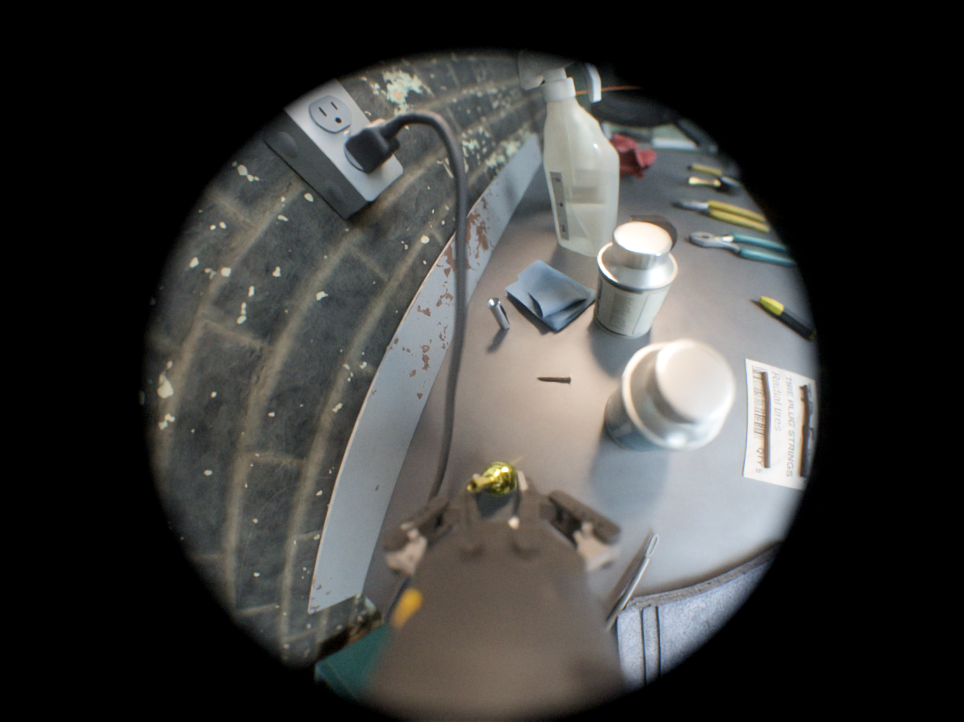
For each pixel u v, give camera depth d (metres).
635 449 0.142
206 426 0.084
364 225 0.161
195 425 0.076
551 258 0.272
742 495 0.095
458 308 0.126
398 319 0.232
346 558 0.189
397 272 0.215
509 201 0.337
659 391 0.085
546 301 0.217
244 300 0.095
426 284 0.226
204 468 0.081
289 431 0.145
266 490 0.127
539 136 0.438
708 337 0.150
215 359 0.086
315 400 0.164
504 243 0.330
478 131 0.230
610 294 0.155
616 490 0.152
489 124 0.243
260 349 0.115
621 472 0.156
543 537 0.087
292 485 0.150
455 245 0.109
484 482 0.142
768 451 0.089
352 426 0.205
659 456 0.145
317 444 0.174
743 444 0.108
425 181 0.194
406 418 0.249
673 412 0.080
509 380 0.235
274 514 0.133
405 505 0.235
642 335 0.185
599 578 0.129
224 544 0.086
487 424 0.228
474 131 0.224
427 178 0.194
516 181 0.340
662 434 0.093
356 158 0.090
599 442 0.173
